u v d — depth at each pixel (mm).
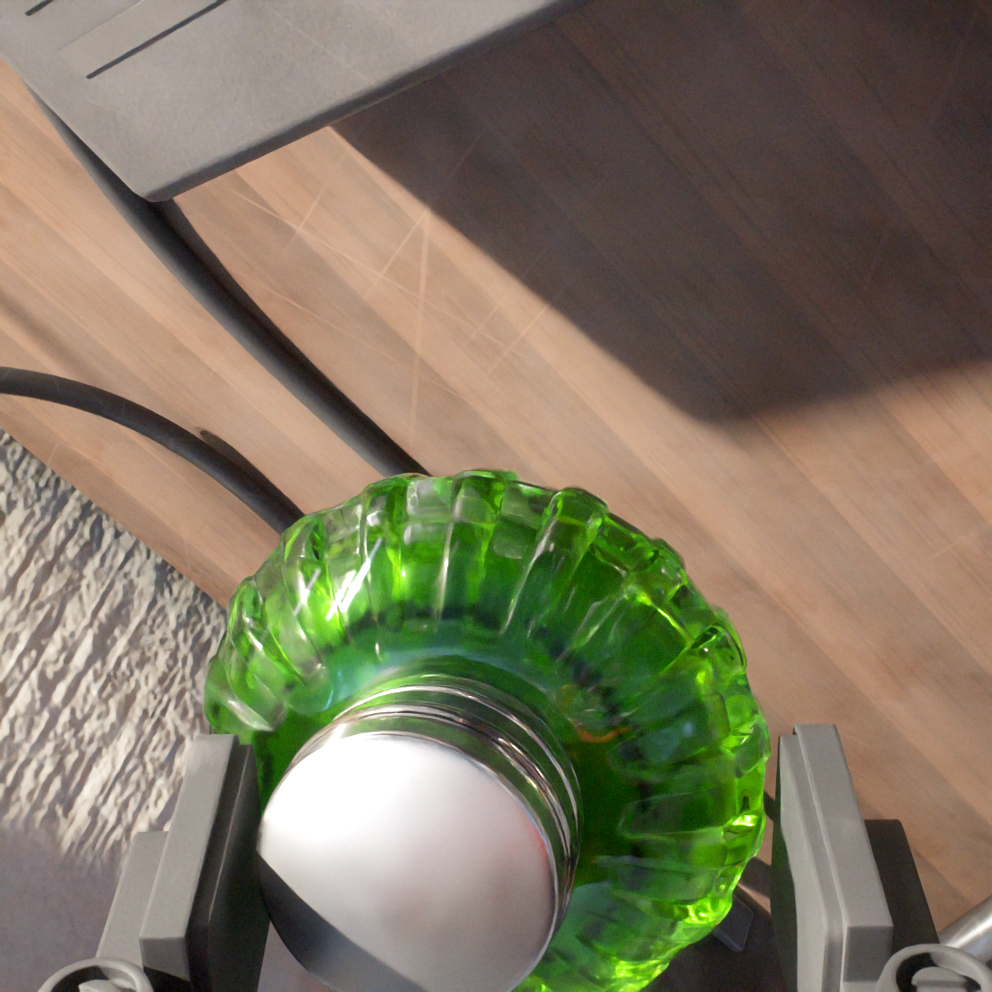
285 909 207
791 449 335
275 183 327
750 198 288
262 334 362
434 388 361
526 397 352
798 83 266
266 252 345
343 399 376
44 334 398
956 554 342
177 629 479
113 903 207
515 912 199
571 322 328
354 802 199
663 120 281
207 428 405
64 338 396
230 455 411
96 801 452
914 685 384
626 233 304
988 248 278
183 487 430
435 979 204
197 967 193
